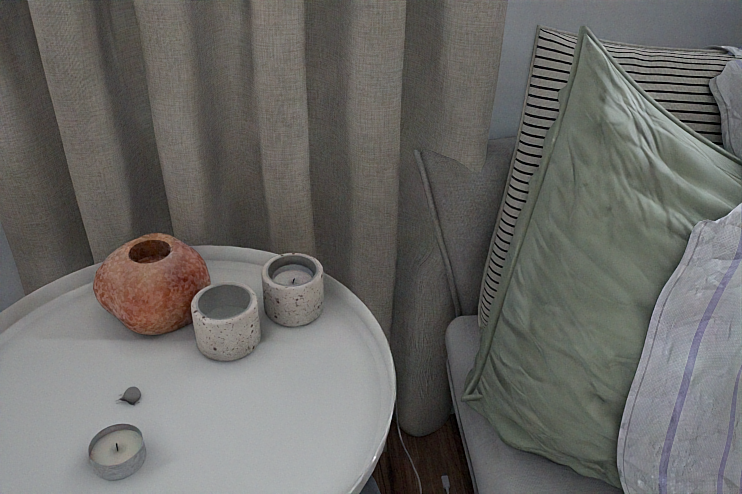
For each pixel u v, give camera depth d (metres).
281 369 0.733
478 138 0.885
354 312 0.803
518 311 0.723
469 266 0.958
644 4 0.912
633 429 0.630
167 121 0.789
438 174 0.903
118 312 0.744
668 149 0.658
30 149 0.862
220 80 0.860
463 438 0.874
